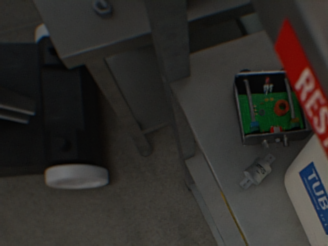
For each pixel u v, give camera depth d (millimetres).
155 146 1376
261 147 494
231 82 497
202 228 1377
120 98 858
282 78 488
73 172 1111
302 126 498
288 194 487
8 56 1138
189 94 480
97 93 1351
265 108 489
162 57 414
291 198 481
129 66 1141
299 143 509
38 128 1131
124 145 1349
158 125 1140
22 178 1251
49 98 1130
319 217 396
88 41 612
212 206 903
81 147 1123
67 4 612
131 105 1126
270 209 485
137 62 1149
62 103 1137
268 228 481
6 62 1134
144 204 1338
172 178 1375
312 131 516
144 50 1159
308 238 484
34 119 1131
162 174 1368
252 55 510
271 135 459
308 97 129
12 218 1227
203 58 491
